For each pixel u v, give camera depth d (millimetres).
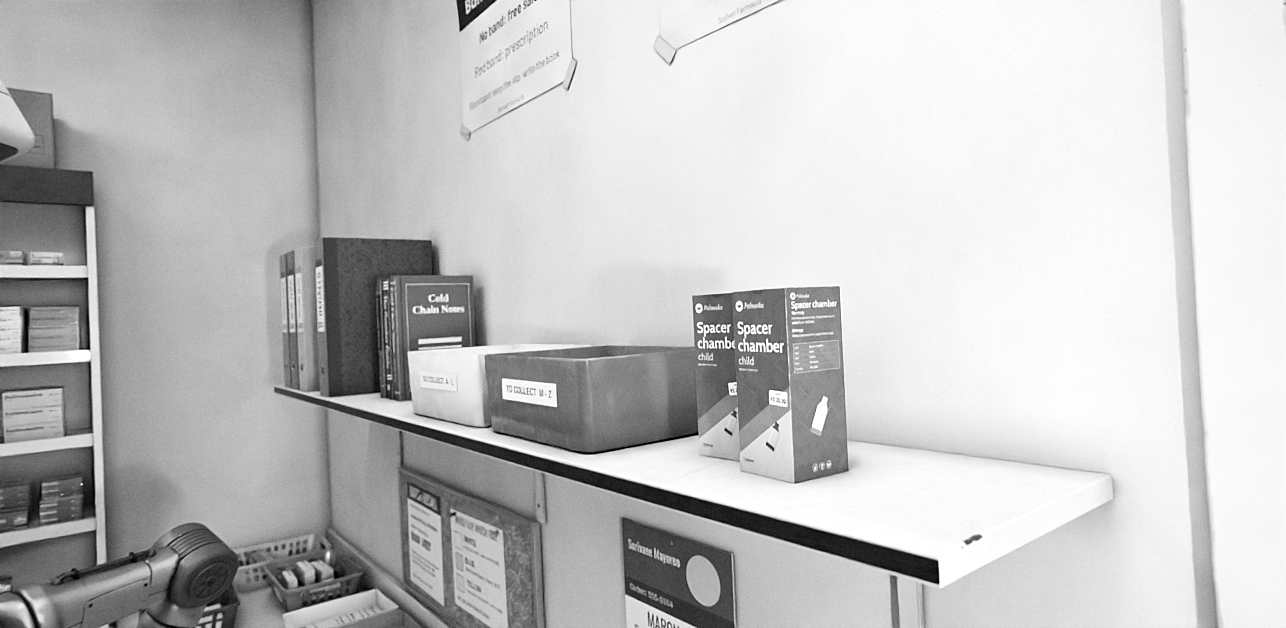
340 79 2190
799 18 792
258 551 2257
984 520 458
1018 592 620
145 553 875
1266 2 474
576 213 1160
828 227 769
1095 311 567
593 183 1120
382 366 1398
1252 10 479
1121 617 558
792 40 801
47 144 1833
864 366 738
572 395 746
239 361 2272
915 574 411
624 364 760
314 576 2027
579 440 741
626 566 1068
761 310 604
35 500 1950
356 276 1498
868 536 439
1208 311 501
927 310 681
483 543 1441
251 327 2297
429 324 1365
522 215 1302
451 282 1396
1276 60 470
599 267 1113
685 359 811
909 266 695
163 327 2152
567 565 1211
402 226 1793
